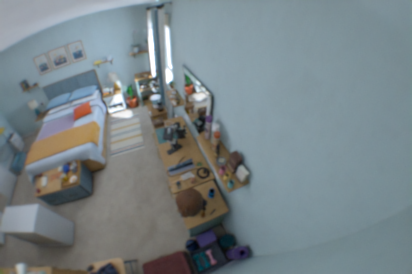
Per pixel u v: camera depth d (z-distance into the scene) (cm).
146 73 346.5
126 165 247.5
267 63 55.7
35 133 261.9
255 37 56.2
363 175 30.6
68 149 187.7
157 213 195.0
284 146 60.4
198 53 113.4
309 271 33.1
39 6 34.0
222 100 100.7
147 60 330.1
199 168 164.4
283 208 69.2
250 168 91.0
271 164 71.4
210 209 133.3
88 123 228.4
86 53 252.2
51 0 34.8
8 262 80.7
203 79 119.5
